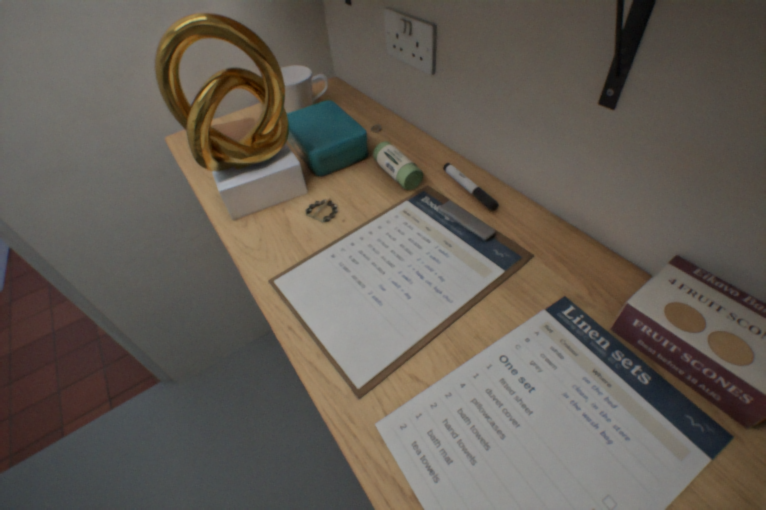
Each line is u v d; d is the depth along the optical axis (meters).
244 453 1.235
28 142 0.775
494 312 0.513
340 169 0.758
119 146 0.872
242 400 1.353
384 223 0.638
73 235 0.921
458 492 0.377
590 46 0.470
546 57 0.525
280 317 0.532
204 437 1.277
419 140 0.808
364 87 0.972
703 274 0.460
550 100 0.550
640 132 0.468
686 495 0.364
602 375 0.445
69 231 0.911
